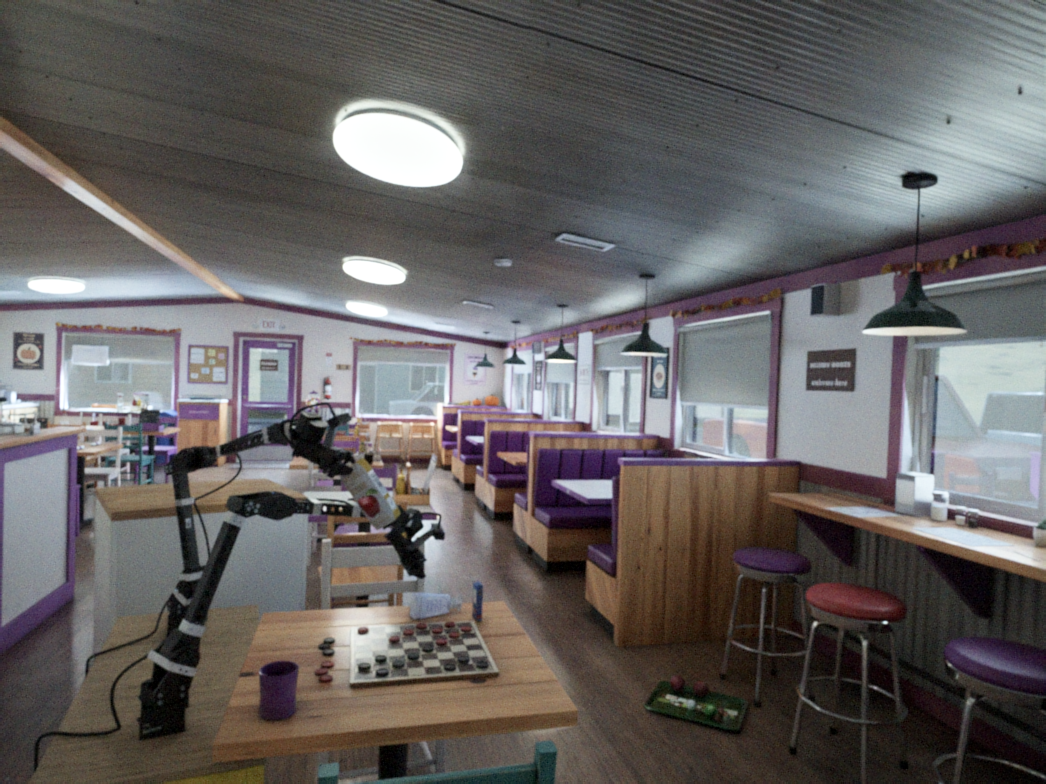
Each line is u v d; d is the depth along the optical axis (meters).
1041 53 1.674
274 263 6.928
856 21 1.654
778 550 3.352
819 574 3.859
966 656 2.065
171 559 2.675
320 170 3.526
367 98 2.533
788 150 2.444
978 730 2.861
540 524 5.356
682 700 3.145
